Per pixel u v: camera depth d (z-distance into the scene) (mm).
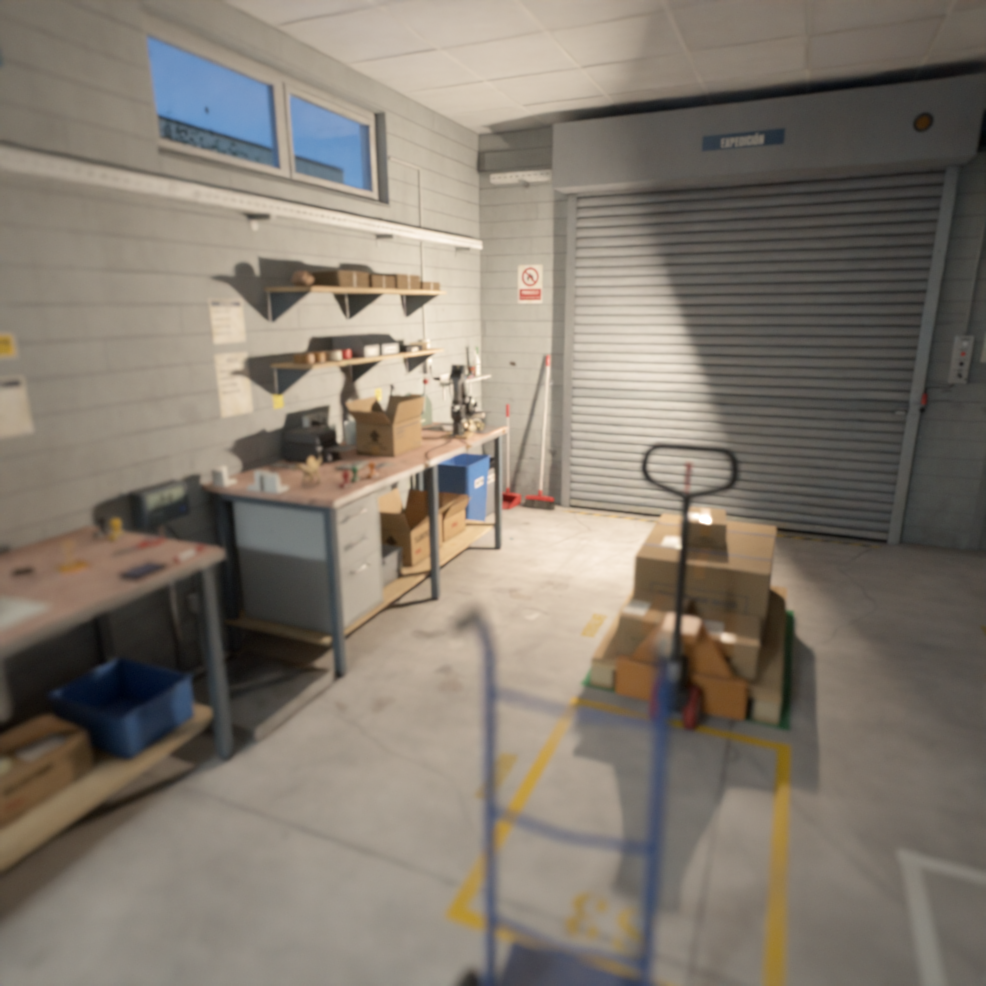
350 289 3676
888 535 5023
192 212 3070
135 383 2887
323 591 3240
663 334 5313
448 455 3938
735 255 4970
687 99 4650
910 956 1868
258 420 3571
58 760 2227
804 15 3320
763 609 3189
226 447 3386
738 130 4468
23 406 2479
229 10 3150
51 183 2497
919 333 4648
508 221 5614
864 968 1834
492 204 5630
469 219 5536
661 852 2214
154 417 2989
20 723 2590
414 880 2111
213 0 3065
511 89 4404
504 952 1878
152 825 2344
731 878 2115
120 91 2705
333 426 4159
